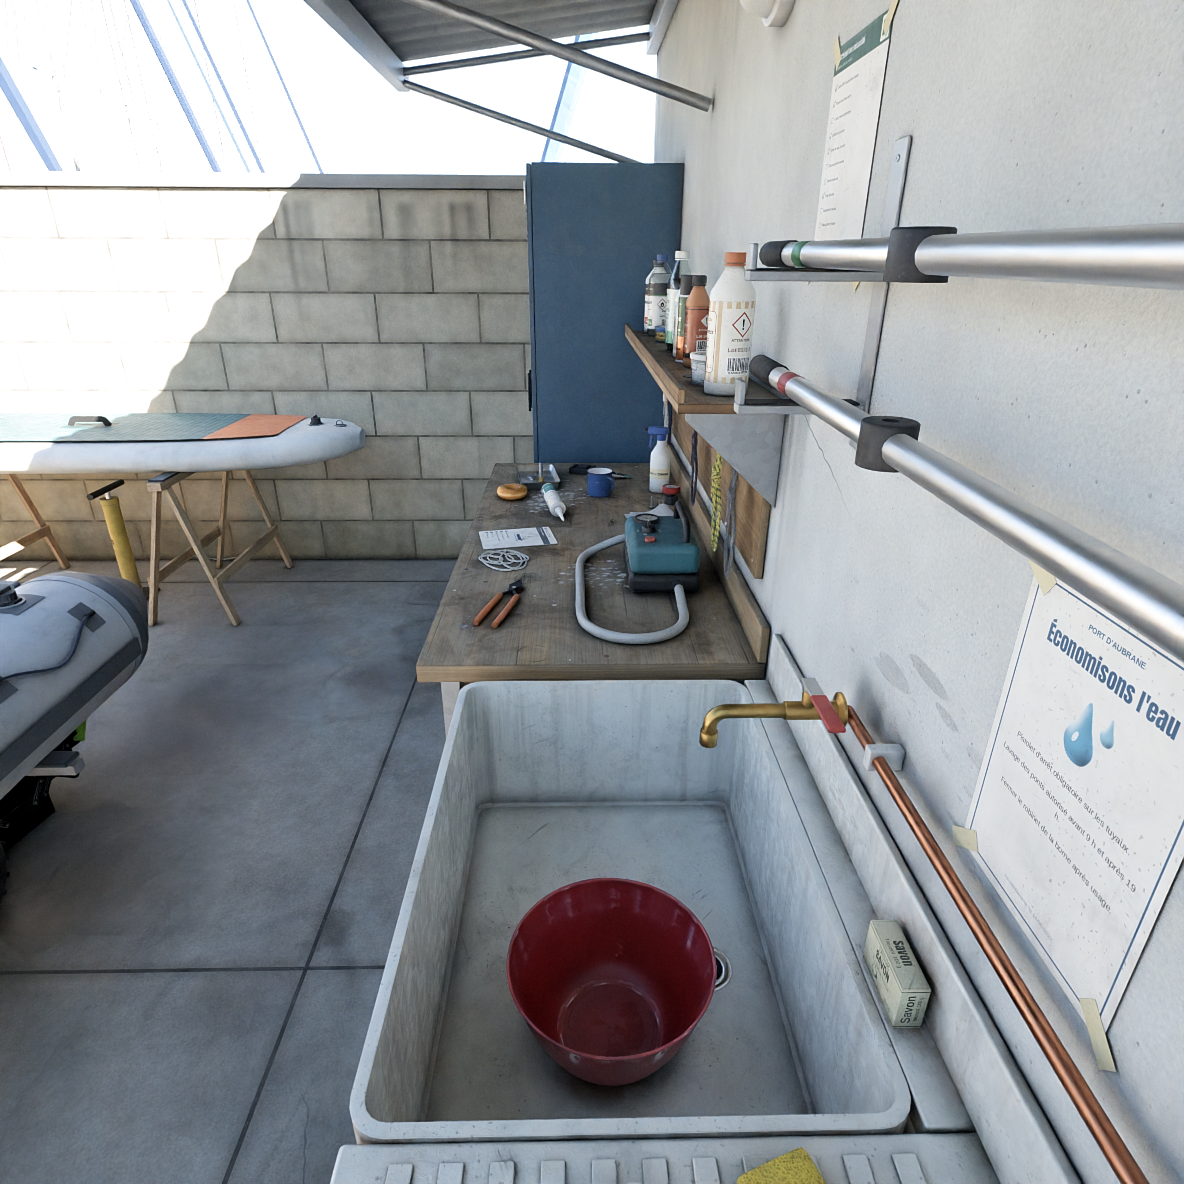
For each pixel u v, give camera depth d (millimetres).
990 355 674
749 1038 1053
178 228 3545
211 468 3208
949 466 561
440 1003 1092
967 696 716
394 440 3988
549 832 1430
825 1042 912
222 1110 1503
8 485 4047
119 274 3622
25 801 2206
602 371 2818
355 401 3899
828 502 1107
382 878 2070
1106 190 526
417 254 3613
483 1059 1023
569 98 4949
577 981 1119
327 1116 1494
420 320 3739
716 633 1580
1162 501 477
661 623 1623
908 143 829
